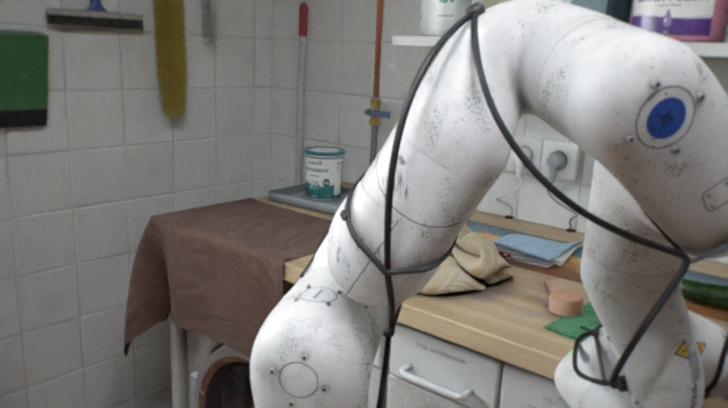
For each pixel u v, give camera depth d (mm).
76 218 1690
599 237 544
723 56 1050
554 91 423
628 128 382
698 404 558
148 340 1930
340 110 1932
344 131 1934
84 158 1677
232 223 1440
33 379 1680
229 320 1325
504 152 457
